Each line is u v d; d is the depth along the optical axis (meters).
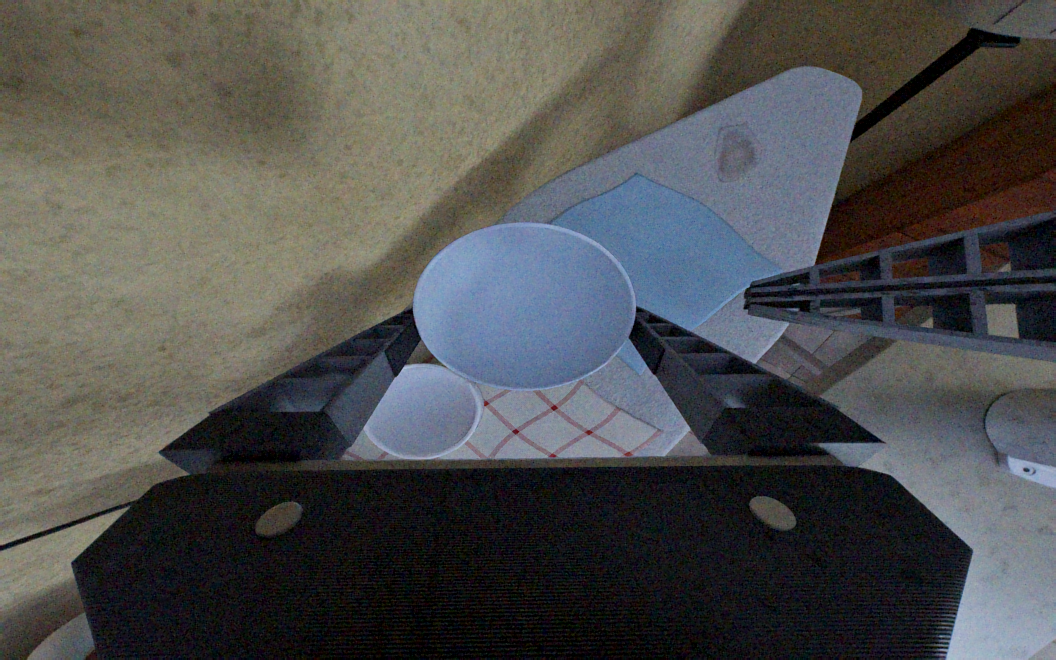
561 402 0.327
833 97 0.349
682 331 0.114
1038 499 0.411
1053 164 0.430
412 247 0.421
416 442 0.299
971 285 0.071
